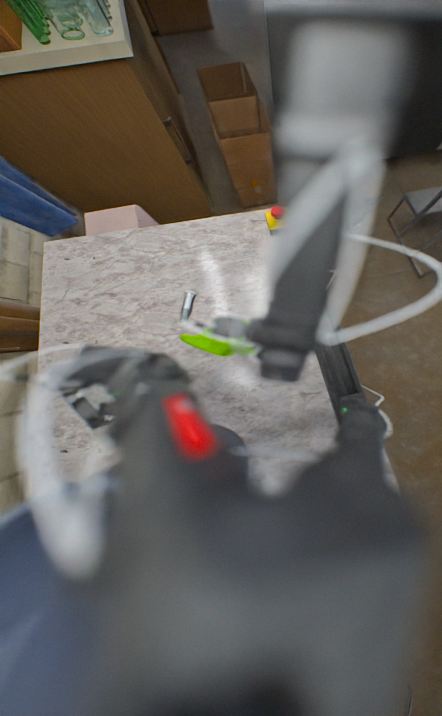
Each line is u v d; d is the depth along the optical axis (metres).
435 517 1.014
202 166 1.670
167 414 0.135
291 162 0.103
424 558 0.071
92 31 0.622
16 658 0.198
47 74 0.651
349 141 0.090
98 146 0.874
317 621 0.051
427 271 1.269
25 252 0.867
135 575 0.062
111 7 0.657
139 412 0.141
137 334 0.518
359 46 0.077
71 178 0.986
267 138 1.066
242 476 0.096
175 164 1.010
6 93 0.675
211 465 0.095
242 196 1.427
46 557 0.247
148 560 0.062
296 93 0.088
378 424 0.265
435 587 0.944
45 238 0.969
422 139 1.388
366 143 0.089
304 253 0.131
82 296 0.550
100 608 0.247
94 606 0.246
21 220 0.877
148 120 0.816
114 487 0.106
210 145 1.731
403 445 1.101
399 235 1.410
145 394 0.155
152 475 0.082
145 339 0.514
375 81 0.082
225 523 0.058
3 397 0.668
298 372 0.249
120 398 0.188
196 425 0.133
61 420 0.467
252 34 2.149
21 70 0.627
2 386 0.674
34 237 0.925
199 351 0.503
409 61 0.088
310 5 0.071
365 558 0.060
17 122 0.751
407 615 0.064
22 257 0.851
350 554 0.060
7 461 0.633
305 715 0.059
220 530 0.056
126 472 0.105
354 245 0.112
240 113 1.180
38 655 0.205
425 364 1.211
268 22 0.078
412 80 0.097
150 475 0.082
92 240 0.597
